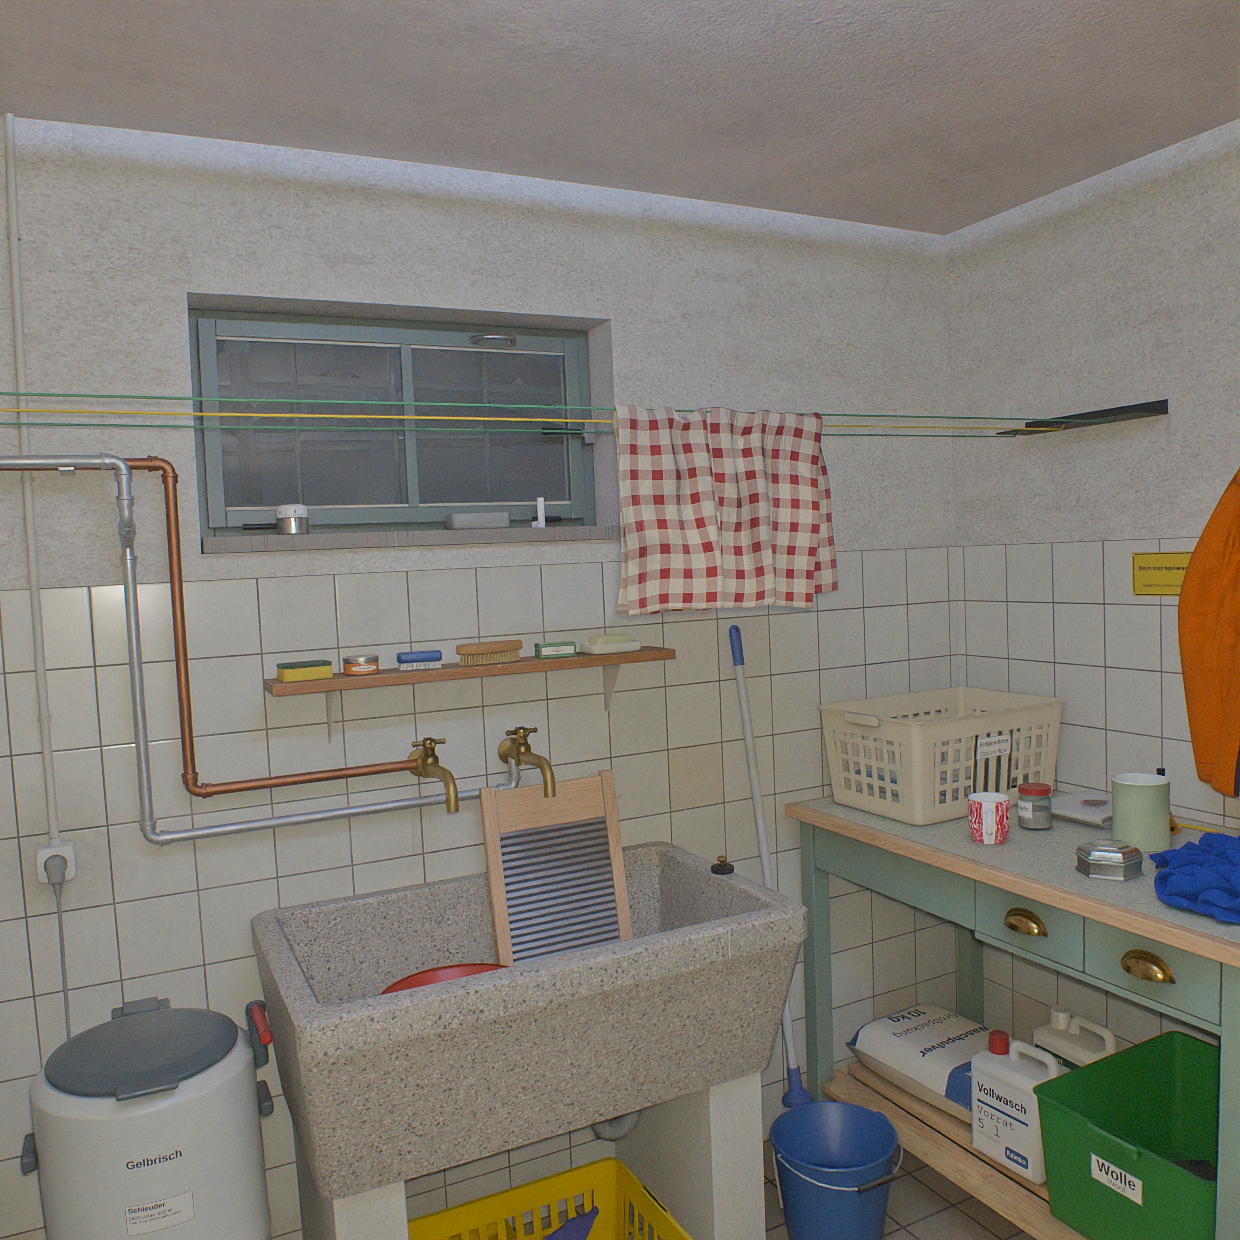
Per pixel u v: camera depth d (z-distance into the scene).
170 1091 1.556
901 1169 2.448
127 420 1.893
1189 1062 2.151
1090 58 1.759
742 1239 2.020
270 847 2.034
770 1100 2.606
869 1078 2.566
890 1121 2.215
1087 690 2.468
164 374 1.920
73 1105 1.523
